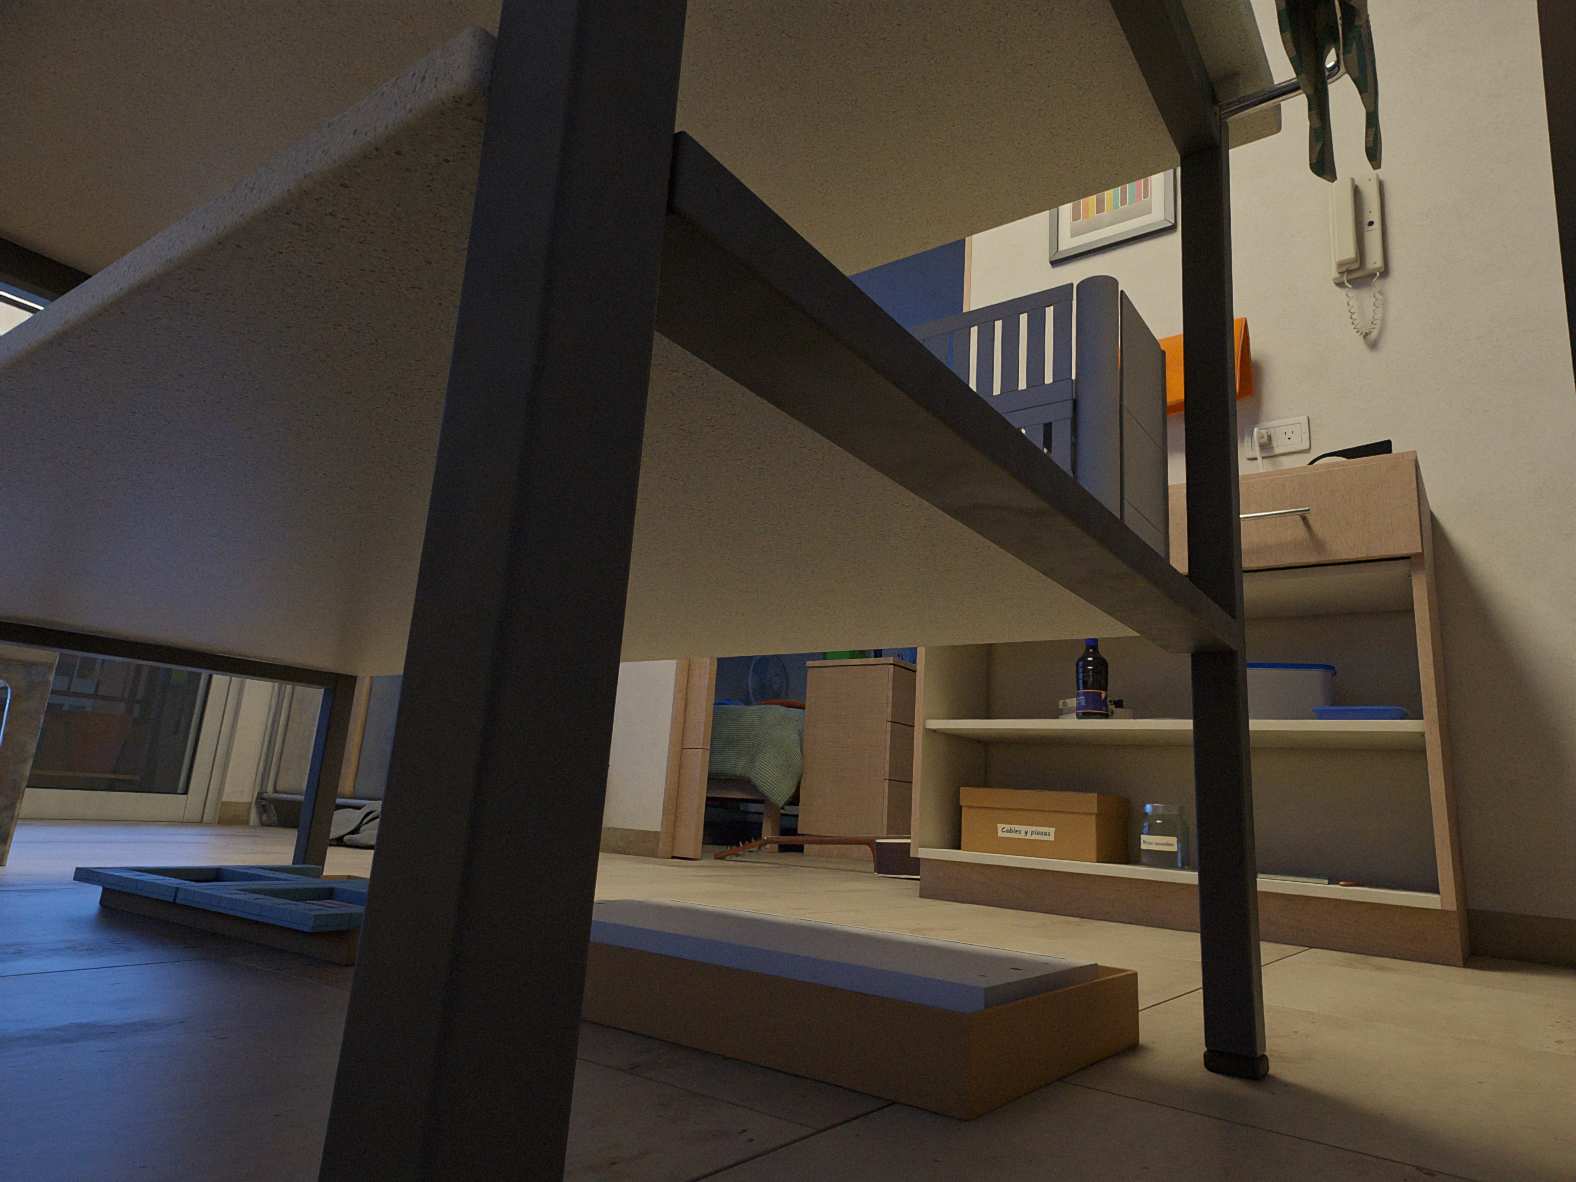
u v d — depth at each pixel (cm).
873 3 71.9
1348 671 186.7
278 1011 63.4
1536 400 180.0
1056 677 220.1
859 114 83.0
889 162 88.7
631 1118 46.1
